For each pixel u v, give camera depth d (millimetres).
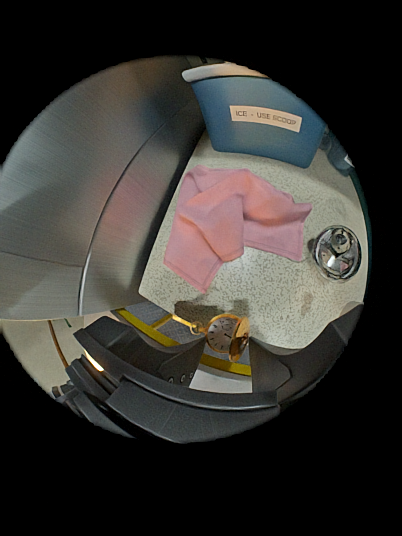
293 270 104
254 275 129
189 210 159
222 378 84
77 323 1261
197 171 178
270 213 106
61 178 61
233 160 171
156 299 180
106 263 144
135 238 183
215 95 62
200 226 139
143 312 1178
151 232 214
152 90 67
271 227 127
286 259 112
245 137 122
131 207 156
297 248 105
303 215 90
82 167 75
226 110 84
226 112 88
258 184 101
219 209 134
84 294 117
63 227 81
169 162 190
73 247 96
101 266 137
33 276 54
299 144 66
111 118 65
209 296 148
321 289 74
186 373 52
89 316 218
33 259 54
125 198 142
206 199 145
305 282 91
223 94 56
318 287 77
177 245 178
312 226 96
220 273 149
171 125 147
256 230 137
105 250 138
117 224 144
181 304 161
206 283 145
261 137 105
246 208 127
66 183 68
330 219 75
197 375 98
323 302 66
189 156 241
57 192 63
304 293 89
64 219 79
